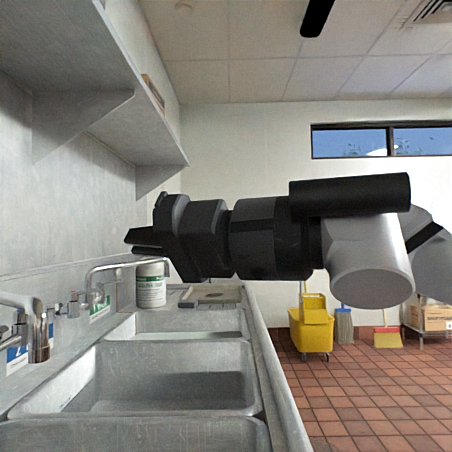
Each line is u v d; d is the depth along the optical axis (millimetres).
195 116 3764
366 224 272
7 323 769
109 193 1521
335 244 271
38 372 845
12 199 842
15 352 794
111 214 1541
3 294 541
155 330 1508
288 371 2811
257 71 3046
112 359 1061
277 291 3659
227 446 608
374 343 3351
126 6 1855
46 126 917
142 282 1576
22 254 877
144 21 2256
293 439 500
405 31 2486
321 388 2494
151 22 2318
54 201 1043
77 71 817
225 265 327
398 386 2497
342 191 260
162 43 2573
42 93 921
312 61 2892
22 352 820
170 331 1507
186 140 3752
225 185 3722
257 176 3724
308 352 3250
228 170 3730
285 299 3654
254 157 3735
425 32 2503
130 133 1314
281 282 3664
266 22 2346
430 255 319
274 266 295
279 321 3643
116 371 1059
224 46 2631
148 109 1070
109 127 1237
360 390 2446
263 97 3628
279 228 287
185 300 1602
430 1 2159
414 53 2795
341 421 2053
